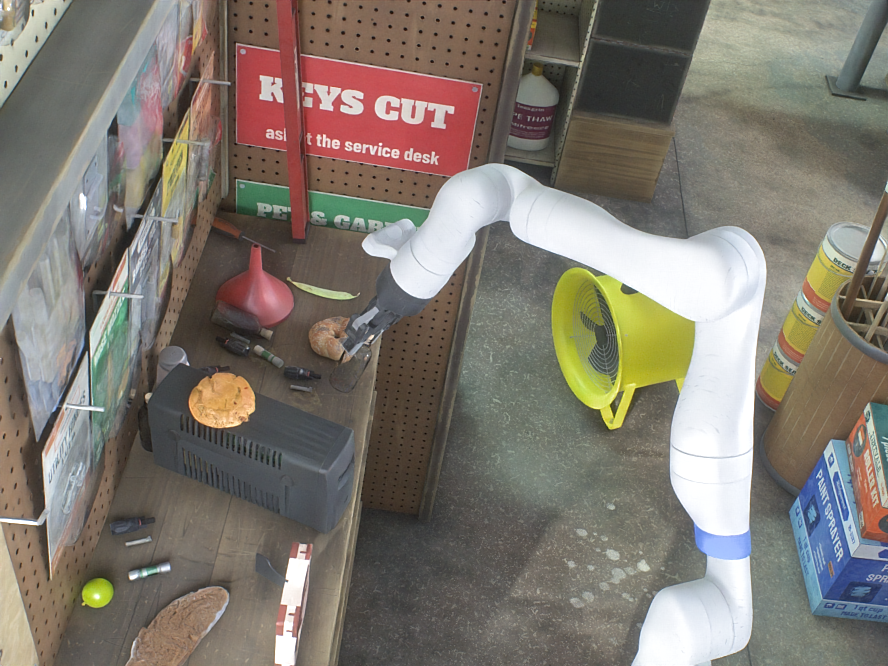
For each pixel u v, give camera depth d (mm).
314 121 1919
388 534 2642
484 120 1907
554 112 3673
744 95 4438
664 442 3002
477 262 2105
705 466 1195
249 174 2009
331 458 1458
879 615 2669
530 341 3204
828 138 4301
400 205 2039
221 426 1464
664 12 3328
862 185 4096
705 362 1212
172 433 1500
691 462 1202
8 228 805
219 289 1842
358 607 2487
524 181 1308
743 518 1226
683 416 1210
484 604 2546
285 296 1836
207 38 1671
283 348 1784
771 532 2836
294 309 1853
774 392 3124
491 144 1918
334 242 1993
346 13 1779
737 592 1263
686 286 1134
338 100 1888
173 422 1490
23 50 940
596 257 1207
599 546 2717
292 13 1694
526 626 2522
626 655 2509
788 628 2633
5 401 1020
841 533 2567
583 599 2599
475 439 2901
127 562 1459
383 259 1981
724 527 1226
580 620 2556
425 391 2390
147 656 1354
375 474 2596
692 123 4219
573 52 3488
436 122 1910
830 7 5163
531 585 2604
